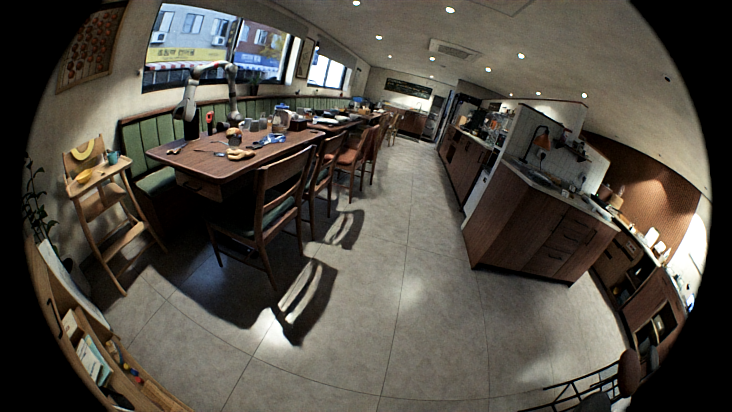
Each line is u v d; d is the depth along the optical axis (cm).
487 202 164.1
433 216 216.5
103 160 59.6
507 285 140.3
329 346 82.9
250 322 82.6
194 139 90.5
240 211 90.3
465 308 116.7
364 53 403.0
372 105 353.9
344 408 54.4
